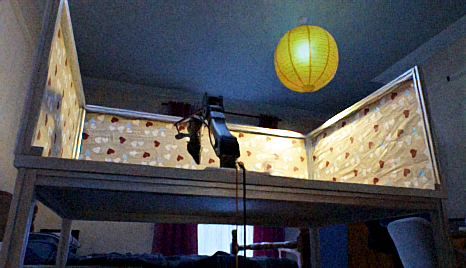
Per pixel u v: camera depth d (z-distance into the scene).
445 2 2.984
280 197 1.063
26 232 0.821
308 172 2.221
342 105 5.025
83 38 3.504
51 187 0.883
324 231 3.469
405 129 1.522
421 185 1.409
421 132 1.437
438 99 3.499
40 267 1.783
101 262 1.884
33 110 0.892
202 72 4.139
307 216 1.866
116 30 3.376
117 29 3.361
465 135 3.175
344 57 3.814
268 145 2.195
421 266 2.023
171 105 4.453
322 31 2.856
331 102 4.928
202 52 3.733
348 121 1.922
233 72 4.135
